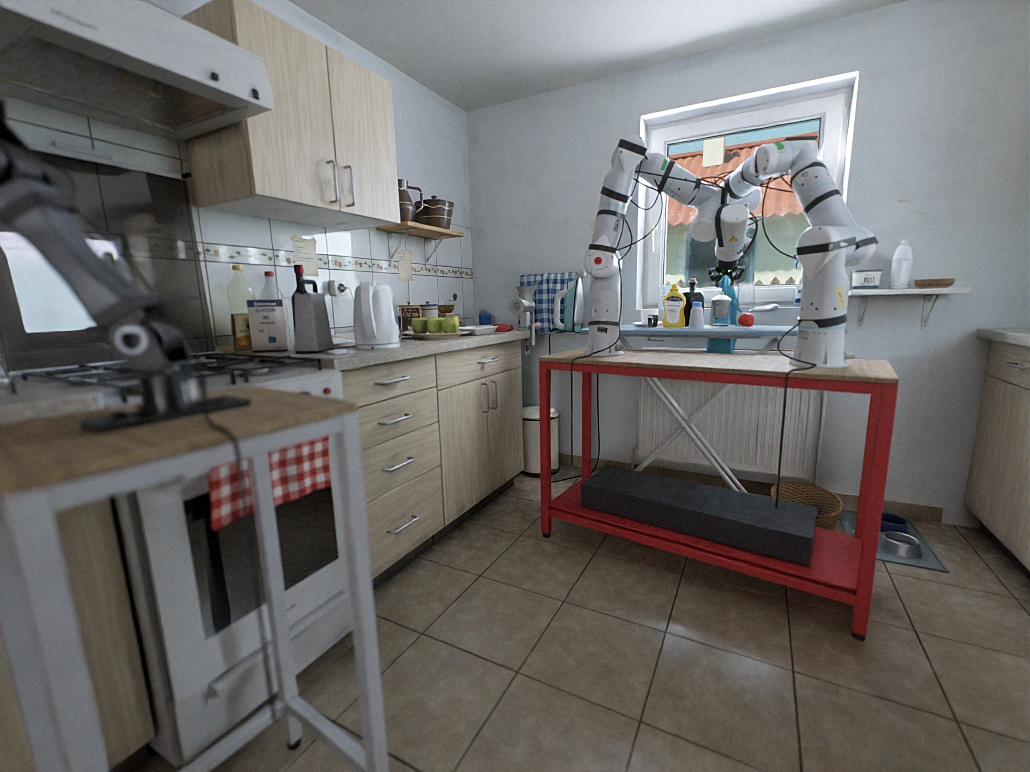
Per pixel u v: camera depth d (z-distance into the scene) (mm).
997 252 1791
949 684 1182
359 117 1647
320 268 1914
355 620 797
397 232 2275
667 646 1333
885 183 1912
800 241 1406
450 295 2724
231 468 938
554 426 2626
